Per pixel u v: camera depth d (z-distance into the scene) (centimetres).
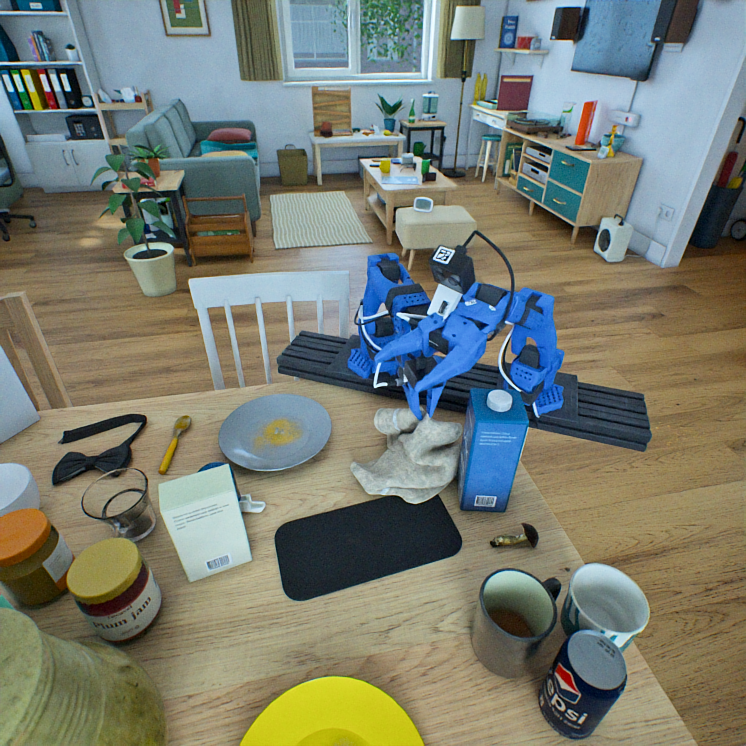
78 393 216.0
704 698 117.3
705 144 291.0
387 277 75.9
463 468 69.9
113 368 232.1
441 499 74.0
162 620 58.7
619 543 153.0
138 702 40.1
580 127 370.5
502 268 332.0
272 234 387.2
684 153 306.4
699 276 321.8
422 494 73.4
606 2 348.4
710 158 291.5
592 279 317.5
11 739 29.4
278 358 98.8
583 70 381.7
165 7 441.4
